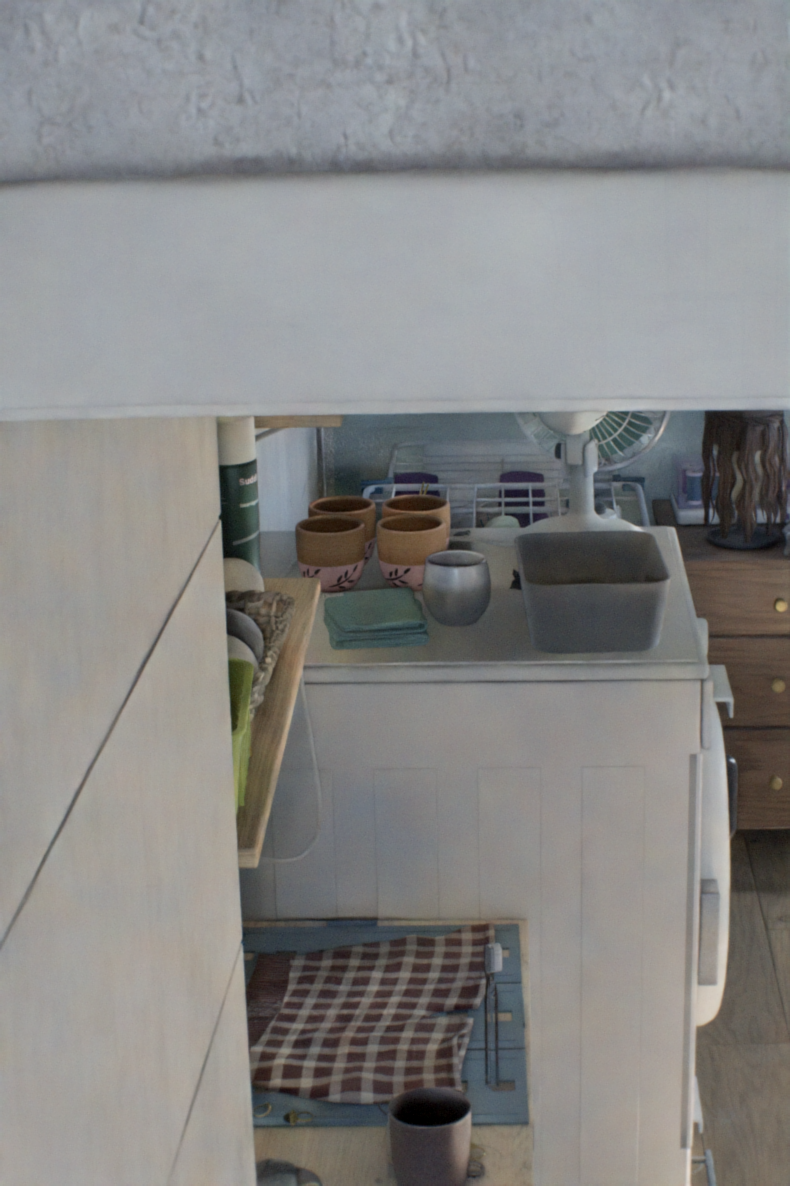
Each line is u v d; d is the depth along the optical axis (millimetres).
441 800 2963
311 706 2931
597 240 621
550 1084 3080
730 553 4879
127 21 627
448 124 632
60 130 636
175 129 635
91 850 1361
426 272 625
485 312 627
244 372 635
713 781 3103
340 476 5311
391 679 2917
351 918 3017
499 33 624
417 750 2944
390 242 623
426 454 5188
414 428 5272
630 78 627
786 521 5057
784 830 5468
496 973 2817
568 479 5295
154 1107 1551
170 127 635
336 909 3013
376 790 2961
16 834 1181
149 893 1541
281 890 3007
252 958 2876
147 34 628
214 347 633
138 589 1507
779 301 624
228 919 1879
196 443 1728
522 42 625
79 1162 1317
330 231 622
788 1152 4132
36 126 636
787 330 626
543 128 632
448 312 628
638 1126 3095
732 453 4812
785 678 4927
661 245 620
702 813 3083
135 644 1497
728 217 617
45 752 1246
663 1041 3055
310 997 2756
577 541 3111
